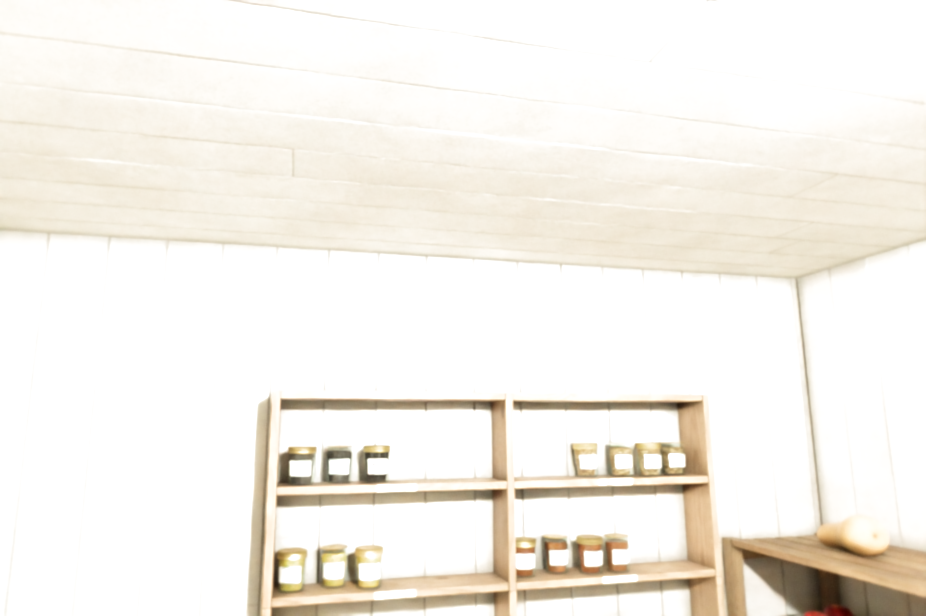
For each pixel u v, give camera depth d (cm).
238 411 168.6
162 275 170.0
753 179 131.7
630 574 173.2
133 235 167.2
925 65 90.4
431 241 174.1
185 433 164.6
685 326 206.4
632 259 193.7
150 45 84.7
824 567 157.8
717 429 202.4
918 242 177.2
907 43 85.2
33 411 157.1
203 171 126.1
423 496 176.4
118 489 158.6
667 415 199.0
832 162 123.5
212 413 167.3
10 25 80.4
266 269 176.9
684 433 195.8
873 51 87.0
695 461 189.9
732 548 191.1
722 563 194.7
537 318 194.1
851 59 88.8
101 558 155.1
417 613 170.6
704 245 179.2
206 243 174.2
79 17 78.9
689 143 114.9
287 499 167.7
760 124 107.8
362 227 161.7
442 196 140.3
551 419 189.5
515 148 116.5
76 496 156.1
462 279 190.4
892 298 184.3
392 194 139.0
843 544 168.5
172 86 94.9
